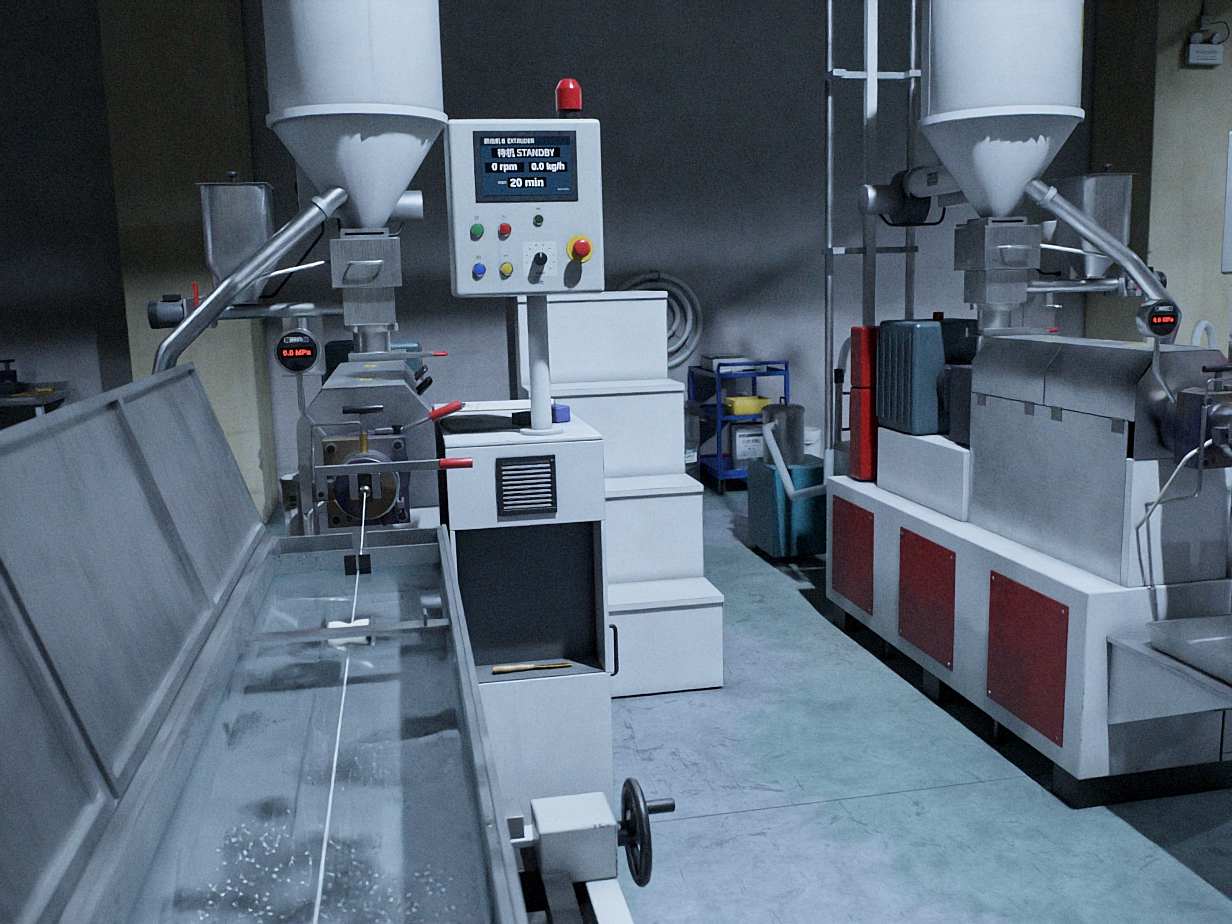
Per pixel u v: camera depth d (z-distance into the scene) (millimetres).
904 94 8013
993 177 3534
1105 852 2755
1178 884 2598
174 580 1245
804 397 8241
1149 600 2882
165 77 6420
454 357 7708
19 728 759
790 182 7959
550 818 1365
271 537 1807
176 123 6471
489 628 2679
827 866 2736
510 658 2701
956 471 3702
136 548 1156
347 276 3208
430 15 3130
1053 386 3150
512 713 2600
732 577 5410
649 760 3376
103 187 7108
